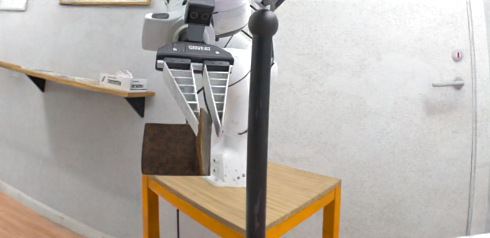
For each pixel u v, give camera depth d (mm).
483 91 1030
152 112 1185
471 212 900
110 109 1211
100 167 1130
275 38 1211
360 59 1144
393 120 1059
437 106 1050
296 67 1167
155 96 1205
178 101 318
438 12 1155
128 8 1353
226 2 525
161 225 1025
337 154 1048
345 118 1085
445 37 1122
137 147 1144
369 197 981
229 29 552
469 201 919
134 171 1111
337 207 700
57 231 978
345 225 957
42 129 1223
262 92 221
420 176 979
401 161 1008
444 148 998
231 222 459
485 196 904
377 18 1182
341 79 1131
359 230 944
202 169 228
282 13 1238
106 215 1054
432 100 1060
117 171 1118
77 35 1356
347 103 1101
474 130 999
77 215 1063
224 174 649
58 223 1044
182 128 318
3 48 1424
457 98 1047
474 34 1099
